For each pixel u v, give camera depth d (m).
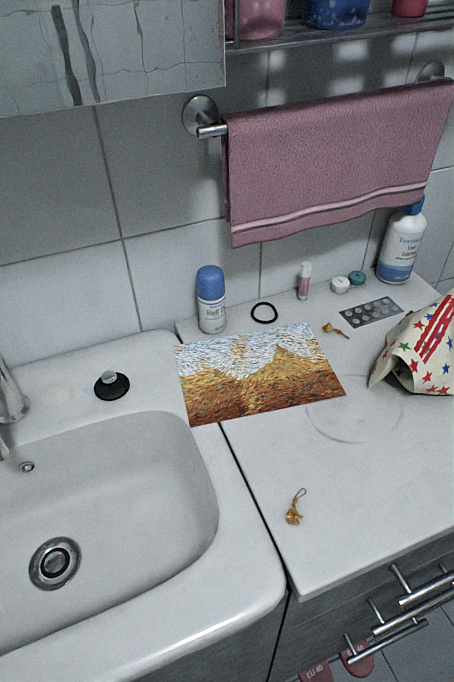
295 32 0.418
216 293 0.624
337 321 0.693
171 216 0.582
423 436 0.544
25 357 0.644
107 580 0.560
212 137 0.482
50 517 0.616
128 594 0.546
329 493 0.495
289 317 0.702
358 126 0.523
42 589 0.554
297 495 0.494
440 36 0.556
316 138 0.514
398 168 0.592
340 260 0.754
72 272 0.582
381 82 0.567
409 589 0.530
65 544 0.592
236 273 0.687
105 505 0.628
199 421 0.566
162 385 0.610
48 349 0.649
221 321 0.667
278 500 0.491
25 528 0.606
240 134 0.474
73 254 0.566
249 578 0.435
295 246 0.696
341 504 0.486
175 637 0.402
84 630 0.408
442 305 0.579
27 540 0.597
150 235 0.589
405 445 0.536
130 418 0.589
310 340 0.664
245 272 0.693
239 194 0.523
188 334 0.680
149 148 0.514
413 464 0.518
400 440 0.541
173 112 0.498
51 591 0.553
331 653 0.917
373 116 0.521
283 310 0.715
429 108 0.545
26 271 0.557
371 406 0.578
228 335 0.677
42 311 0.604
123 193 0.538
